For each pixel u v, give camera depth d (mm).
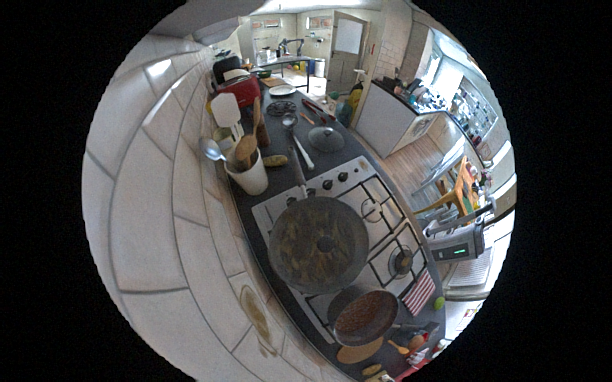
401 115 1067
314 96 2407
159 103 116
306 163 522
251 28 839
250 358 60
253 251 378
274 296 319
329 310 247
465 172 752
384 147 1550
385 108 1215
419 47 440
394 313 177
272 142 573
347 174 468
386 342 182
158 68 75
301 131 604
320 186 472
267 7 909
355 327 222
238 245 305
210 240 193
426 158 1758
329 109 2156
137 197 66
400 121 1122
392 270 332
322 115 667
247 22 750
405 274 318
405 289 278
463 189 633
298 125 624
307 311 291
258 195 464
